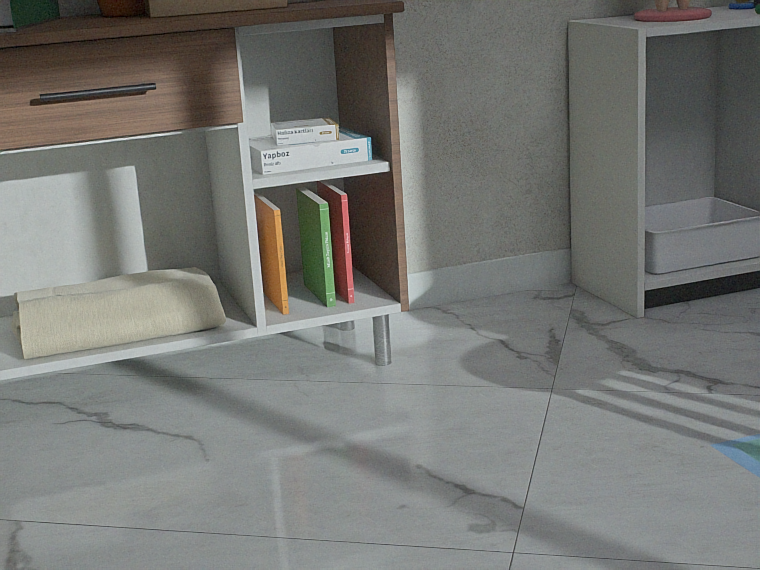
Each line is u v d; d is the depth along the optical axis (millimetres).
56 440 2122
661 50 2740
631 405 2116
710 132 2843
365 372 2350
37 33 1931
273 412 2184
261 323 2230
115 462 2017
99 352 2149
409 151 2621
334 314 2276
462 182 2684
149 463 2005
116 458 2033
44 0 2144
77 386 2373
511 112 2680
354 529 1744
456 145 2655
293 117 2488
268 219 2289
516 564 1623
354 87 2385
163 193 2437
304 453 2006
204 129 2098
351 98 2416
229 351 2516
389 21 2160
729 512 1724
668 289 2623
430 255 2705
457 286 2735
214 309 2218
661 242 2568
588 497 1795
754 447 1910
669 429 2009
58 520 1828
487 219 2730
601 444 1969
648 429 2014
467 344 2468
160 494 1892
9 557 1726
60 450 2079
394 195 2253
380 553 1673
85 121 2006
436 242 2701
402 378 2307
